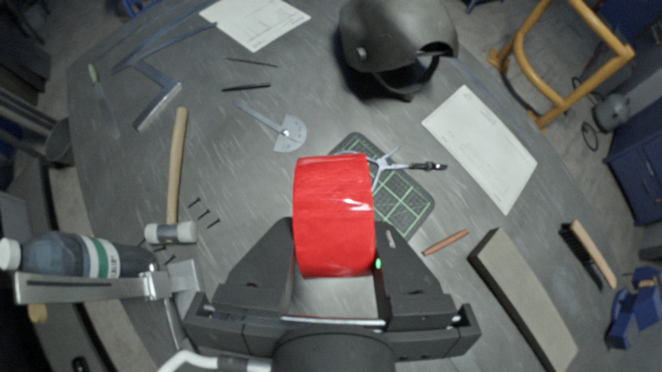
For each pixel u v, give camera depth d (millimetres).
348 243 160
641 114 1444
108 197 472
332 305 447
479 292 467
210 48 614
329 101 578
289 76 594
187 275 417
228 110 555
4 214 779
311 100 576
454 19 2092
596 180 1676
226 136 535
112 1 2012
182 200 486
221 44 619
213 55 606
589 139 1818
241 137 537
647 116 1314
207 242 465
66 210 1292
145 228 461
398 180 527
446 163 551
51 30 1896
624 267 1427
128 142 516
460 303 459
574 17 2746
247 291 119
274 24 651
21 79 1292
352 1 483
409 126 573
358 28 464
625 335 349
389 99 592
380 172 524
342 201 161
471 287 470
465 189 535
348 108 576
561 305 460
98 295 195
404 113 583
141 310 410
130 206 472
